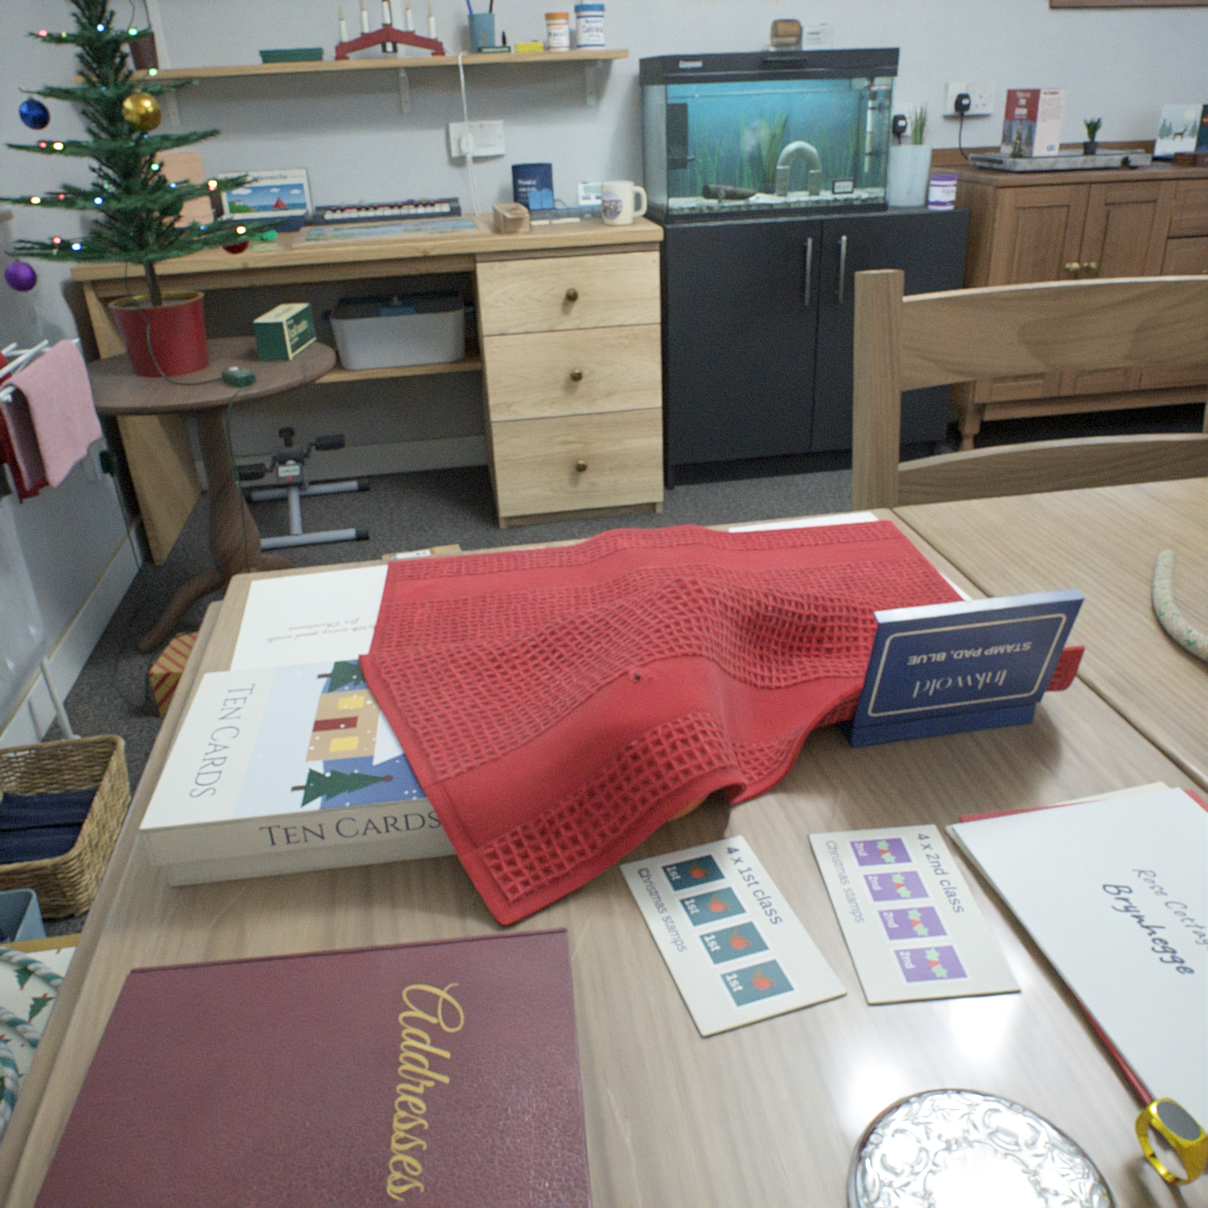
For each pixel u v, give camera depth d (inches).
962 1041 14.20
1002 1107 12.93
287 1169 12.07
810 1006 14.85
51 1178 12.04
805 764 20.09
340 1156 12.20
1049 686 20.56
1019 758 19.98
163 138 65.67
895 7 111.47
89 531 91.19
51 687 72.34
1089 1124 12.97
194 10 100.78
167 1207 11.68
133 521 103.64
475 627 25.39
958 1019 14.53
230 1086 13.13
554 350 99.68
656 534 29.42
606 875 17.49
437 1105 12.79
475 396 123.02
